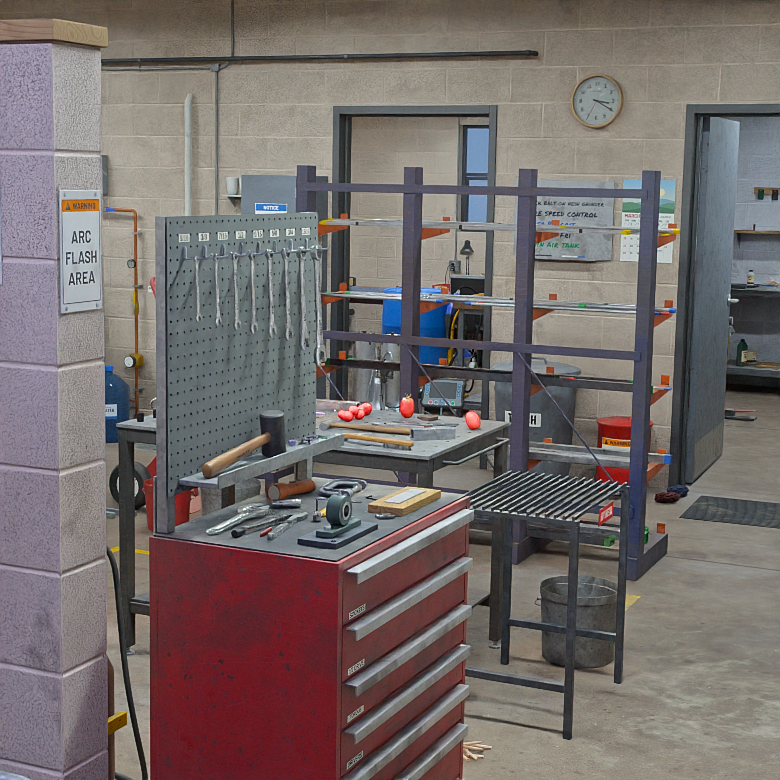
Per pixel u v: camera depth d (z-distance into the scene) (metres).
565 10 8.277
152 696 3.091
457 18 8.555
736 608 6.045
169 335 2.992
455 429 5.002
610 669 5.260
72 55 2.736
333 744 2.917
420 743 3.323
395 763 3.199
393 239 14.001
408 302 6.742
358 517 3.233
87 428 2.868
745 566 6.709
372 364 7.084
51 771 2.900
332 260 9.085
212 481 3.050
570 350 6.432
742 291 12.055
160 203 9.581
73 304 2.790
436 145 13.695
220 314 3.168
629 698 4.970
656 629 5.740
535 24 8.361
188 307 3.050
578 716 4.794
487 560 6.725
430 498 3.387
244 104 9.227
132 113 9.584
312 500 3.393
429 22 8.631
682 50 8.029
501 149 8.540
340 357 7.435
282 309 3.420
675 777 4.321
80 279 2.804
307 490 3.457
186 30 9.334
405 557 3.095
